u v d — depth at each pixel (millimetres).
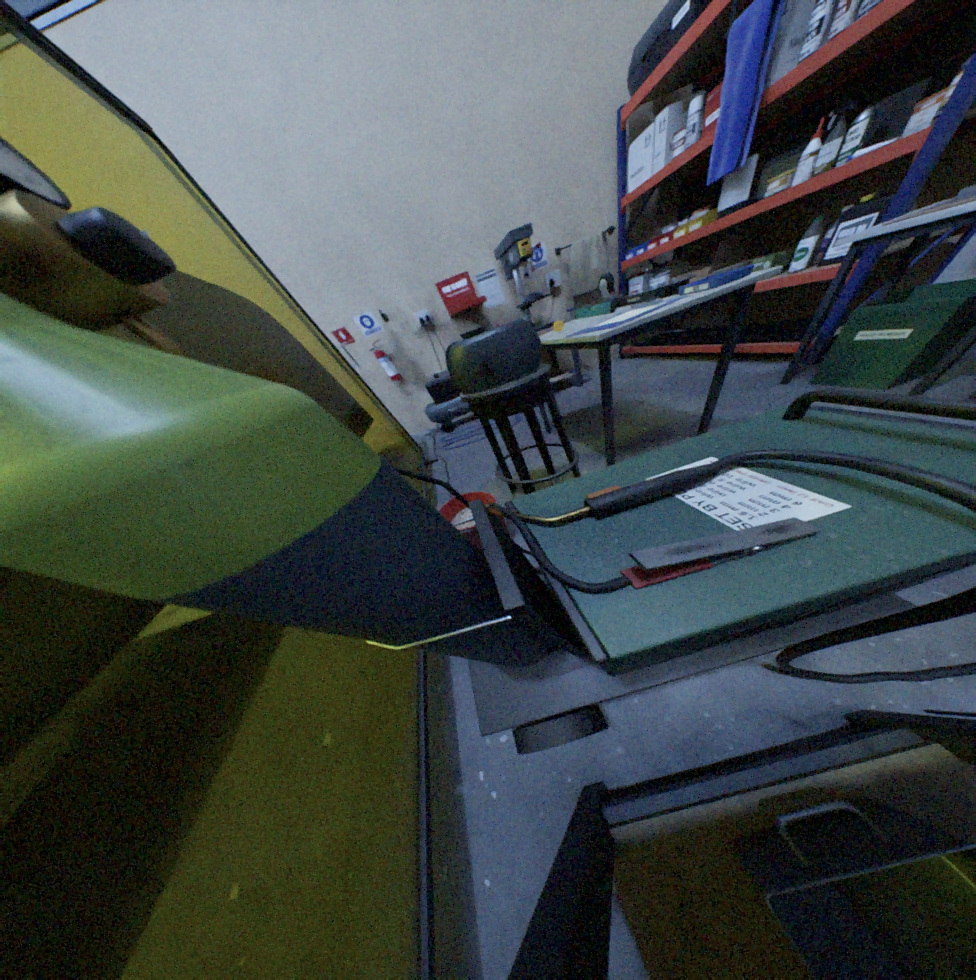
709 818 348
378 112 1516
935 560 202
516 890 433
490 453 1933
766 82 1140
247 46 1305
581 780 507
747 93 1140
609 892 274
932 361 1065
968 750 311
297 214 1724
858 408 1101
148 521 94
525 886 433
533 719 476
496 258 2053
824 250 1275
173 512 96
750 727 495
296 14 1275
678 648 289
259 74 1362
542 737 452
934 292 1049
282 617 156
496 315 2397
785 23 1030
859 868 243
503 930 408
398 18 1334
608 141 1782
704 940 288
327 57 1368
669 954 288
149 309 161
